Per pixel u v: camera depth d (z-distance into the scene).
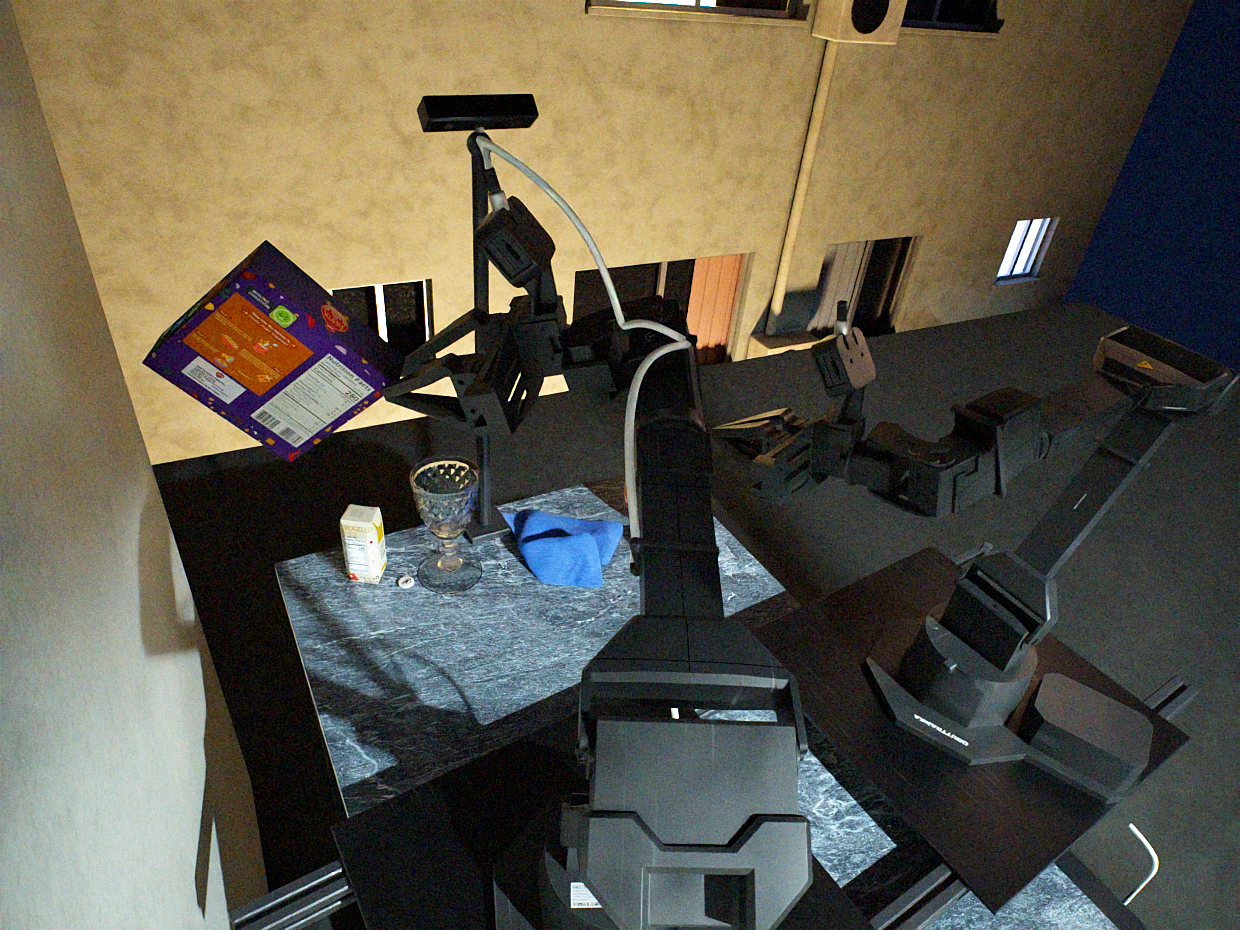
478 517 1.122
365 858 0.696
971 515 2.708
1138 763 0.793
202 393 0.584
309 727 1.781
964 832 0.771
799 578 2.357
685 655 0.366
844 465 0.651
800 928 0.681
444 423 2.871
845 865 0.770
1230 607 2.432
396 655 0.932
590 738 0.337
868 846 0.789
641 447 0.461
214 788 1.004
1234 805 1.837
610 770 0.329
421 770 0.812
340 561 1.053
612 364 0.543
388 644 0.945
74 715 0.460
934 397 3.407
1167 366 0.694
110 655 0.591
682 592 0.397
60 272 0.745
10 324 0.517
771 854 0.321
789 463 0.647
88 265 0.945
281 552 2.238
